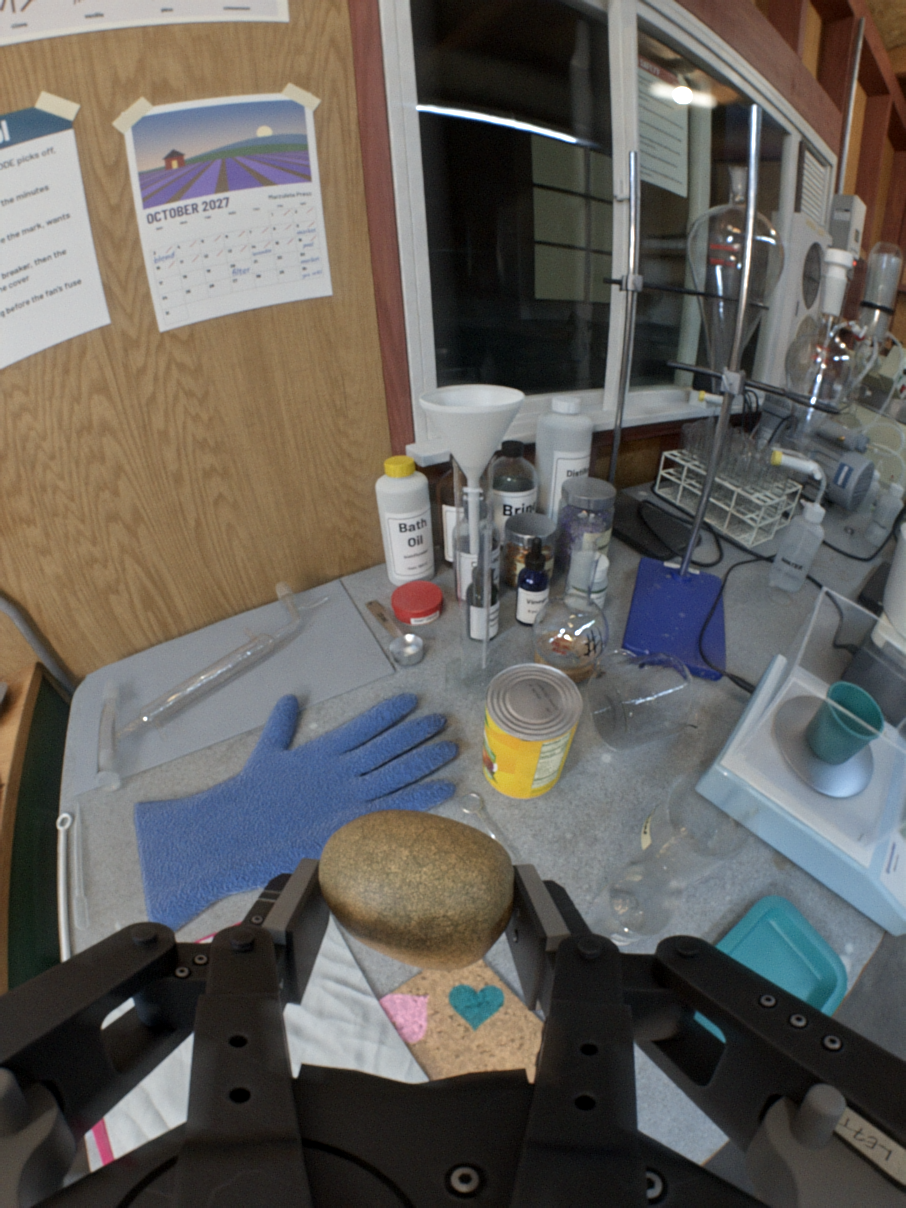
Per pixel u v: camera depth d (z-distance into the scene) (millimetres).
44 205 224
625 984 58
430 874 81
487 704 329
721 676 435
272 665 509
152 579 549
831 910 229
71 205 240
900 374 671
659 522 689
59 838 323
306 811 355
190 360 420
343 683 482
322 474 592
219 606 628
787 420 777
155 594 563
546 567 564
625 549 663
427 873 81
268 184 330
